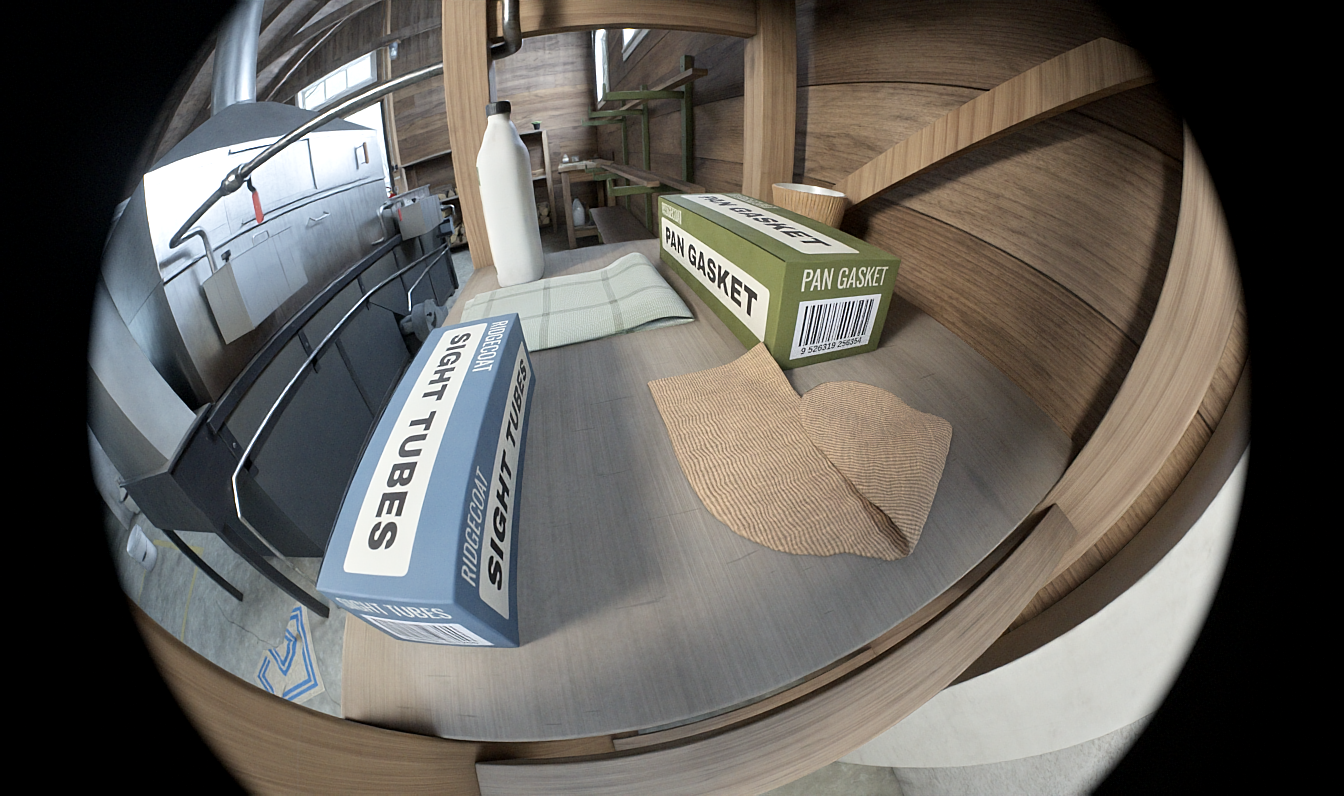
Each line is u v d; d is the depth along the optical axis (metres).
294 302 0.812
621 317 0.330
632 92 0.915
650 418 0.238
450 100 0.344
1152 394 0.079
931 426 0.197
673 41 0.948
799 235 0.274
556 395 0.259
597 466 0.207
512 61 2.831
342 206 1.074
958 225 0.320
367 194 1.287
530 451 0.216
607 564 0.159
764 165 0.540
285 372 0.747
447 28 0.263
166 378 0.270
